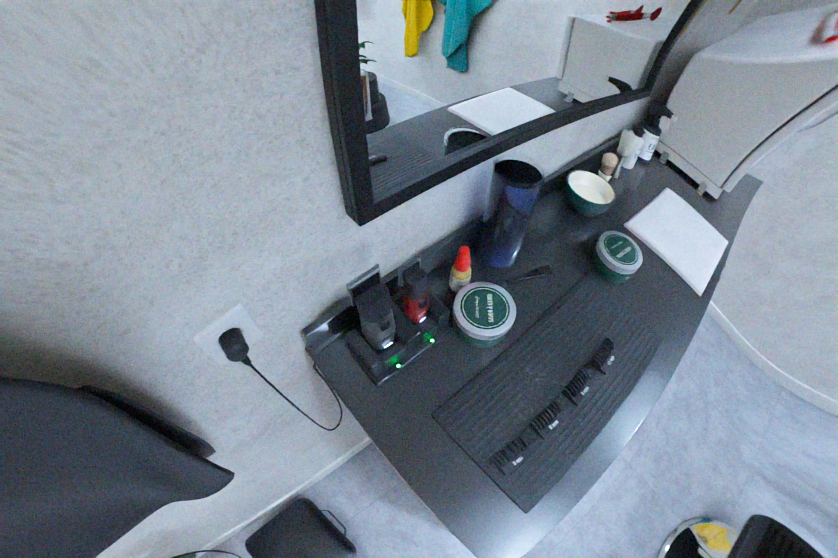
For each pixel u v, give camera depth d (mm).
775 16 757
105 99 170
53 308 224
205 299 374
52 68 157
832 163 943
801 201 1016
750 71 599
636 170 848
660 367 546
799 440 1236
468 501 447
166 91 187
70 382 274
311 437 902
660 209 752
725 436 1253
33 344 233
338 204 425
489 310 546
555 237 696
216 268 358
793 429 1261
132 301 289
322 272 494
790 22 705
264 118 278
